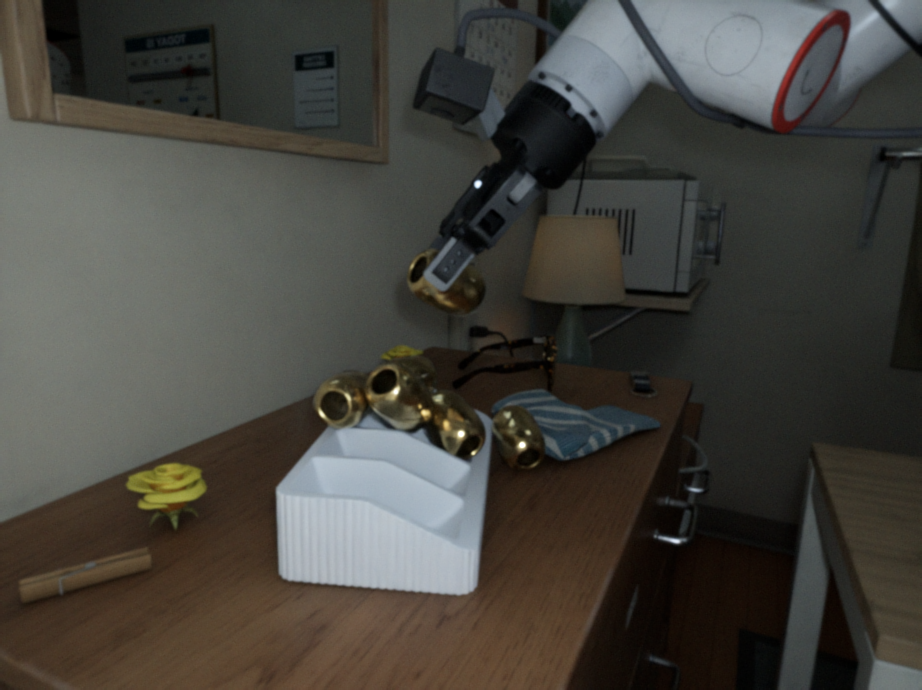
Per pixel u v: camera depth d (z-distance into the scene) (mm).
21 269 486
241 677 321
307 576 399
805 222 1768
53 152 497
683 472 1002
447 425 506
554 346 873
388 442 505
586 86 454
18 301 486
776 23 394
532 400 720
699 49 425
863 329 1755
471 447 522
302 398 815
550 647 347
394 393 470
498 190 430
